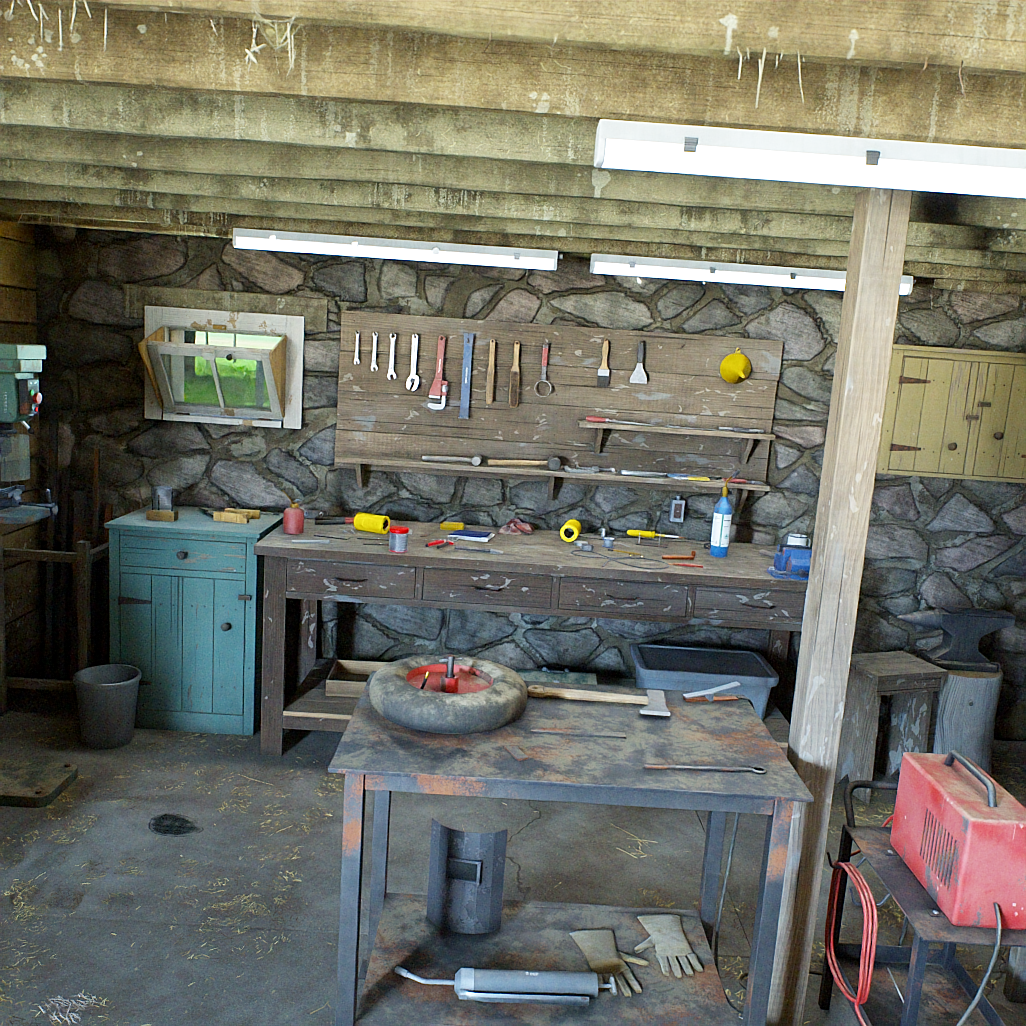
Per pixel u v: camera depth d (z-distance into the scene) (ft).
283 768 12.414
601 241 11.599
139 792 11.505
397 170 7.682
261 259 13.875
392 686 7.090
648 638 14.958
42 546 14.647
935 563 14.733
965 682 12.946
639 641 14.973
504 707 7.003
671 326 14.134
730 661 13.822
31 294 13.778
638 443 14.258
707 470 14.333
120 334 14.077
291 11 3.842
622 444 14.260
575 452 14.278
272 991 8.164
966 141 5.161
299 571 12.317
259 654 13.410
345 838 6.470
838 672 6.982
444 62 5.082
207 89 5.146
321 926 9.118
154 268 13.891
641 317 14.024
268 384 13.753
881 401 6.641
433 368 14.055
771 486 14.534
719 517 13.256
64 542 14.297
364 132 6.394
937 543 14.722
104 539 14.384
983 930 6.739
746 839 11.383
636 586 12.368
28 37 5.065
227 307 13.947
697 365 14.062
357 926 6.588
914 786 7.491
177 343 13.360
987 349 14.181
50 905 9.140
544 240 11.597
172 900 9.369
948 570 14.772
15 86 6.346
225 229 12.804
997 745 14.929
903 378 13.310
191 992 8.082
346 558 12.124
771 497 14.536
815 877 7.265
